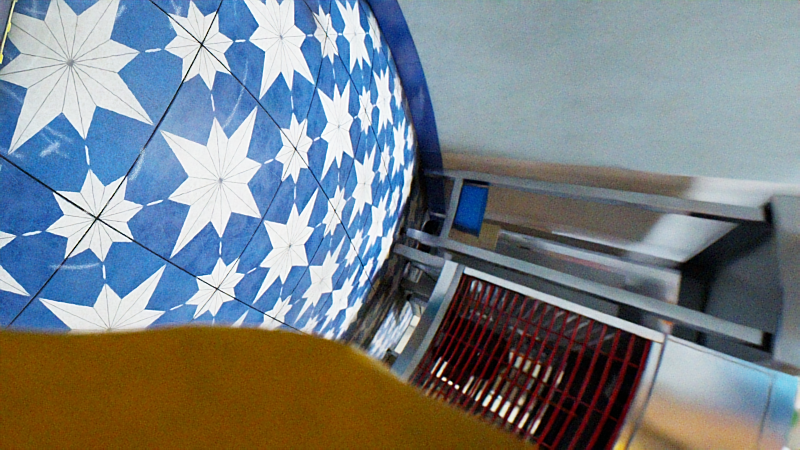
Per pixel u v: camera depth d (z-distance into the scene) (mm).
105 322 361
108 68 353
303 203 374
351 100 378
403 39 320
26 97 350
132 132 356
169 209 361
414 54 303
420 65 296
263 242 371
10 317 356
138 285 362
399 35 328
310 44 368
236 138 363
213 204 364
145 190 359
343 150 378
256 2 361
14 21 348
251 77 362
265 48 363
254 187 367
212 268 367
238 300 373
